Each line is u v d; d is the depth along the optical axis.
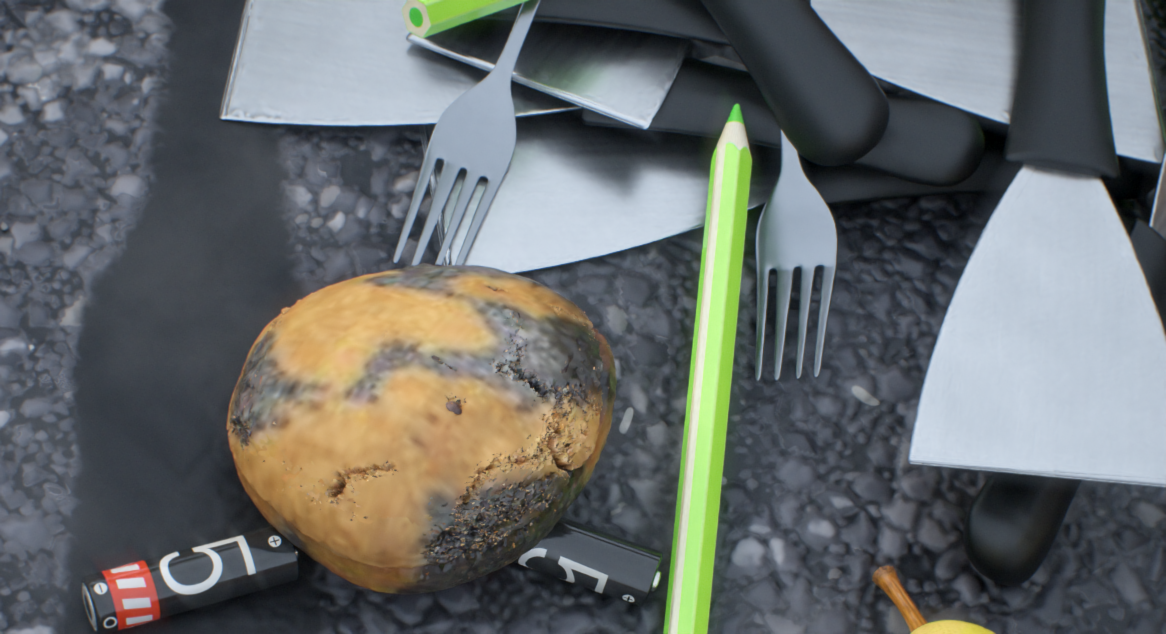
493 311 0.642
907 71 0.723
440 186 0.710
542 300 0.654
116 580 0.634
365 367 0.630
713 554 0.664
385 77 0.723
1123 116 0.725
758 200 0.724
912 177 0.715
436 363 0.629
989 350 0.670
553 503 0.636
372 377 0.629
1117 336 0.677
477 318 0.640
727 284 0.690
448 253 0.706
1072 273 0.686
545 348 0.640
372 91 0.721
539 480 0.628
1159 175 0.714
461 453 0.621
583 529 0.660
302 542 0.635
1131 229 0.707
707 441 0.673
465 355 0.632
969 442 0.655
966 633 0.640
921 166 0.713
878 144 0.714
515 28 0.711
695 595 0.656
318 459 0.624
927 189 0.730
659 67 0.722
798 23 0.702
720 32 0.720
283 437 0.630
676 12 0.719
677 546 0.664
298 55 0.726
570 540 0.657
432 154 0.713
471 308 0.642
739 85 0.720
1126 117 0.725
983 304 0.678
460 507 0.620
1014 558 0.674
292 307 0.659
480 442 0.623
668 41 0.727
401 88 0.722
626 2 0.718
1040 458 0.655
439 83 0.723
